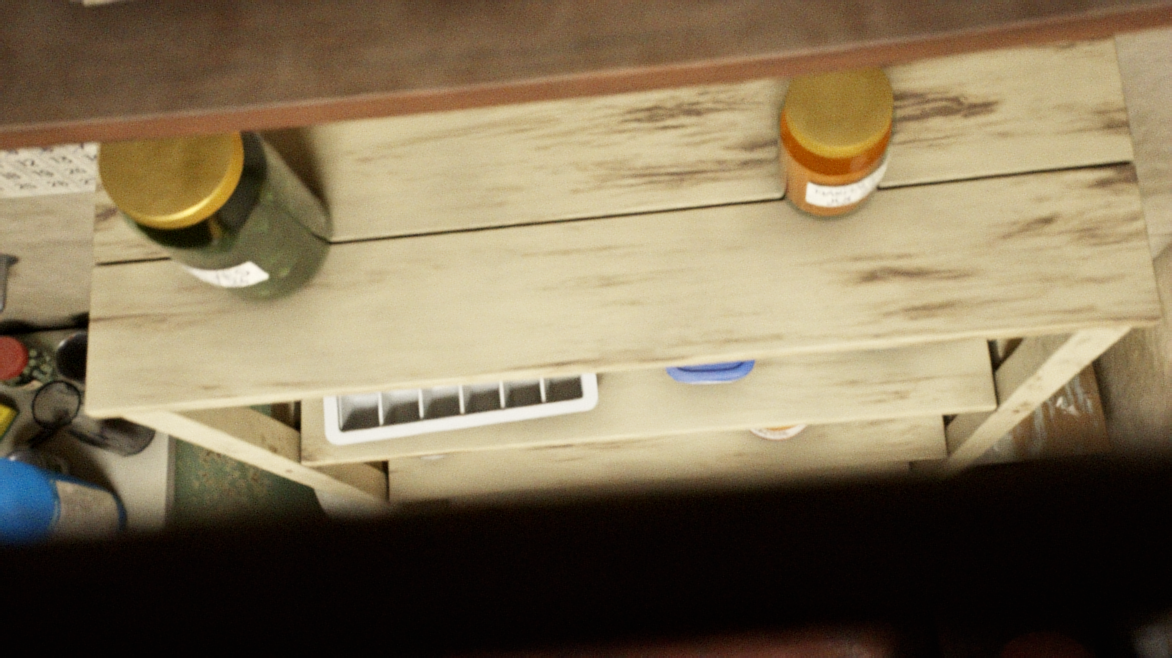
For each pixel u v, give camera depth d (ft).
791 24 1.631
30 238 5.253
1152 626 0.257
